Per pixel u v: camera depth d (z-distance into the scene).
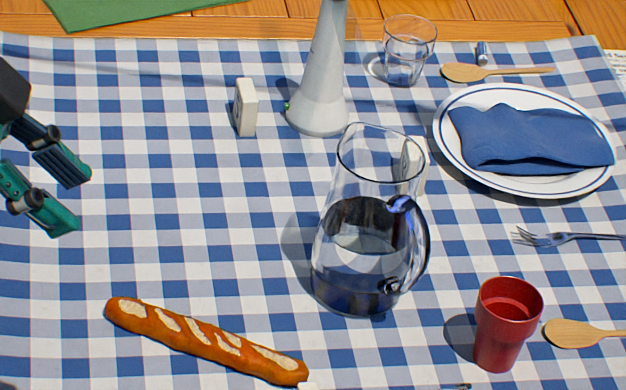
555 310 1.657
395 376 1.540
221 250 1.665
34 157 1.042
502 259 1.717
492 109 1.921
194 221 1.700
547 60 2.080
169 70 1.942
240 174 1.783
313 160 1.824
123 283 1.600
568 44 2.109
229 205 1.732
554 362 1.589
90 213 1.688
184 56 1.974
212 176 1.772
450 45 2.084
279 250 1.678
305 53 2.018
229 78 1.946
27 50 1.928
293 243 1.692
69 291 1.578
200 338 1.514
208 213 1.715
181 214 1.707
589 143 1.883
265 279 1.636
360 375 1.535
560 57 2.085
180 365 1.512
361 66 2.011
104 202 1.707
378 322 1.603
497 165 1.834
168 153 1.798
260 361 1.499
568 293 1.683
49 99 1.852
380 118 1.917
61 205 1.015
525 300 1.555
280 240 1.693
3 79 0.947
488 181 1.803
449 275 1.682
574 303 1.671
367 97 1.952
